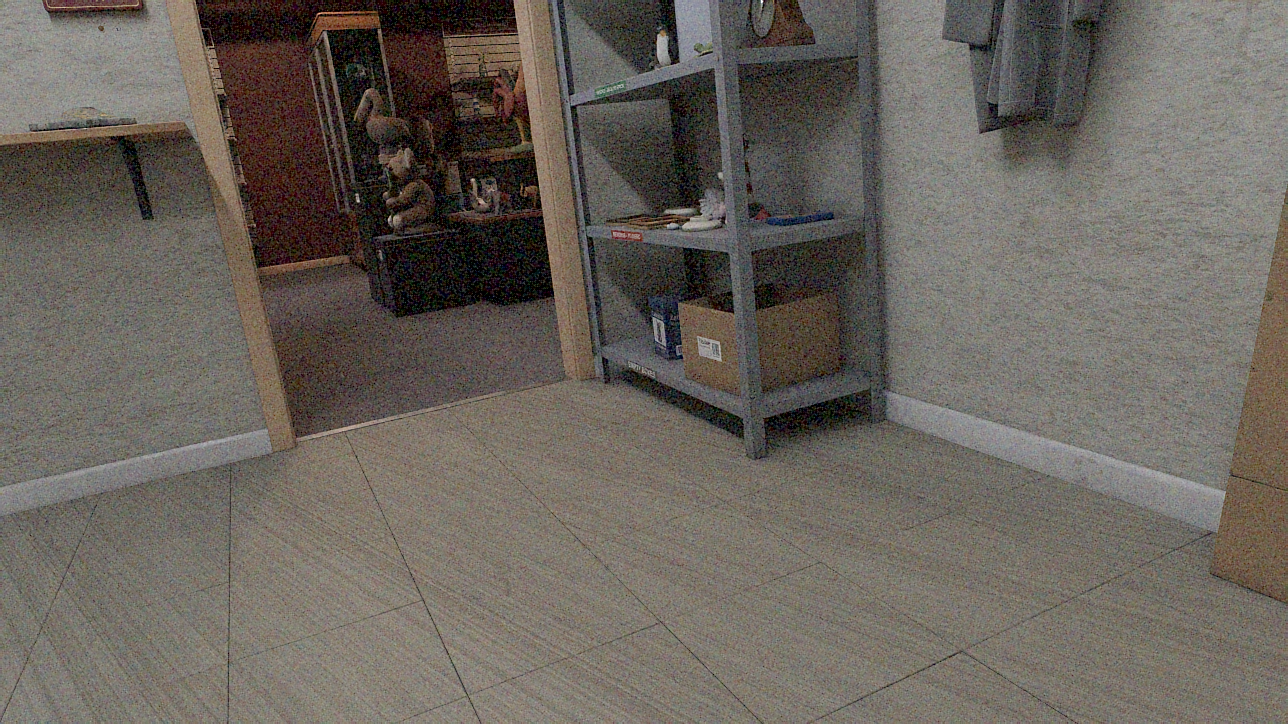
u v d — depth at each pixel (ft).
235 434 7.386
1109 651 3.546
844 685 3.519
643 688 3.648
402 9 23.955
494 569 4.875
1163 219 4.342
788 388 6.384
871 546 4.649
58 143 5.933
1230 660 3.408
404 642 4.220
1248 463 3.859
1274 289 3.756
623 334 8.924
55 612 4.957
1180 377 4.436
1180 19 4.065
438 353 10.858
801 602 4.174
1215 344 4.237
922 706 3.343
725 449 6.354
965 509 4.958
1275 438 3.758
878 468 5.686
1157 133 4.278
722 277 8.539
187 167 6.848
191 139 6.825
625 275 8.806
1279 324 3.739
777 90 7.062
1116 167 4.512
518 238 13.772
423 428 7.730
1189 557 4.188
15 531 6.319
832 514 5.088
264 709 3.802
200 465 7.263
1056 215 4.904
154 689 4.058
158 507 6.481
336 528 5.708
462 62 24.936
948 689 3.425
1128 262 4.563
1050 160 4.864
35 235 6.479
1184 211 4.238
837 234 6.049
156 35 6.590
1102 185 4.606
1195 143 4.122
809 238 5.944
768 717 3.377
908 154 5.862
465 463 6.685
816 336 6.513
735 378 6.308
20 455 6.700
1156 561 4.185
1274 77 3.759
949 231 5.670
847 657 3.702
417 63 24.404
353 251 22.689
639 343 8.422
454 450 7.026
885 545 4.643
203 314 7.098
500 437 7.226
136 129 5.909
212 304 7.115
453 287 14.278
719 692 3.565
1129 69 4.339
